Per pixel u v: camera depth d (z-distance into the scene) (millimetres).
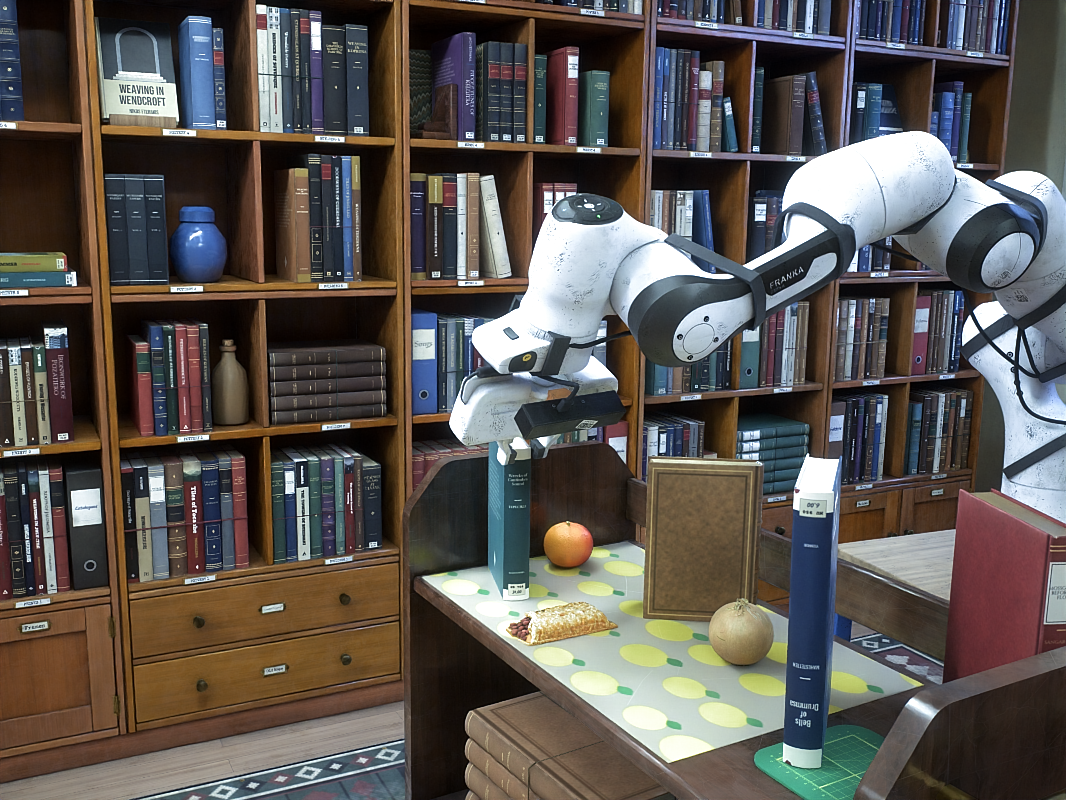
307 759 2512
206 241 2427
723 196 3139
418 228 2640
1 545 2326
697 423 3132
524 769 1217
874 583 1094
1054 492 1415
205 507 2514
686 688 1030
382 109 2623
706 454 3184
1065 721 762
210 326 2767
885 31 3189
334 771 2460
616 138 2973
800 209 1093
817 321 3307
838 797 838
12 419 2300
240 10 2435
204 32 2324
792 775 870
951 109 3357
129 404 2608
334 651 2706
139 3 2545
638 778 1180
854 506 3449
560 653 1107
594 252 1043
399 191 2579
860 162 1122
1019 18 3791
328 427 2599
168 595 2492
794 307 3210
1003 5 3394
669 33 2875
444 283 2673
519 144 2704
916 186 1125
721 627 1066
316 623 2671
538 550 1426
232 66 2556
